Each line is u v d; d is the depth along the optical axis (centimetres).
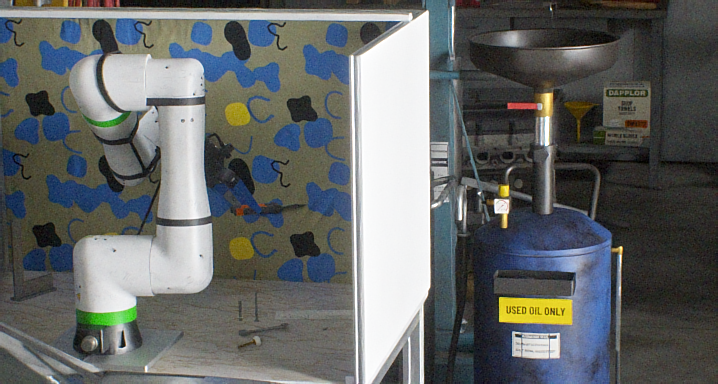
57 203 478.2
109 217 476.1
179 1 1511.5
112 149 424.9
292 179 463.7
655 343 656.2
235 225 469.4
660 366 629.8
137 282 402.1
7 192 480.4
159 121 400.5
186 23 460.7
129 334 407.4
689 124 967.7
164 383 280.5
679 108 966.9
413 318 453.1
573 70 486.9
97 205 476.0
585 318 504.2
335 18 429.6
